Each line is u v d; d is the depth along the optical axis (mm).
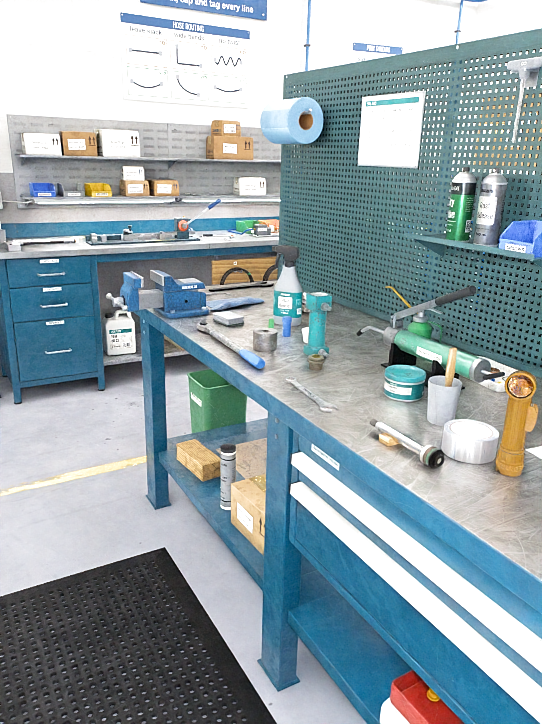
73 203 4040
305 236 2597
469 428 1279
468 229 1729
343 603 1748
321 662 1588
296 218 2639
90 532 2488
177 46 4079
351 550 1357
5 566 2282
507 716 1021
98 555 2351
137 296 2127
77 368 3789
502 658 1009
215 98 4300
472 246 1632
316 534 1482
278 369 1698
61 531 2491
